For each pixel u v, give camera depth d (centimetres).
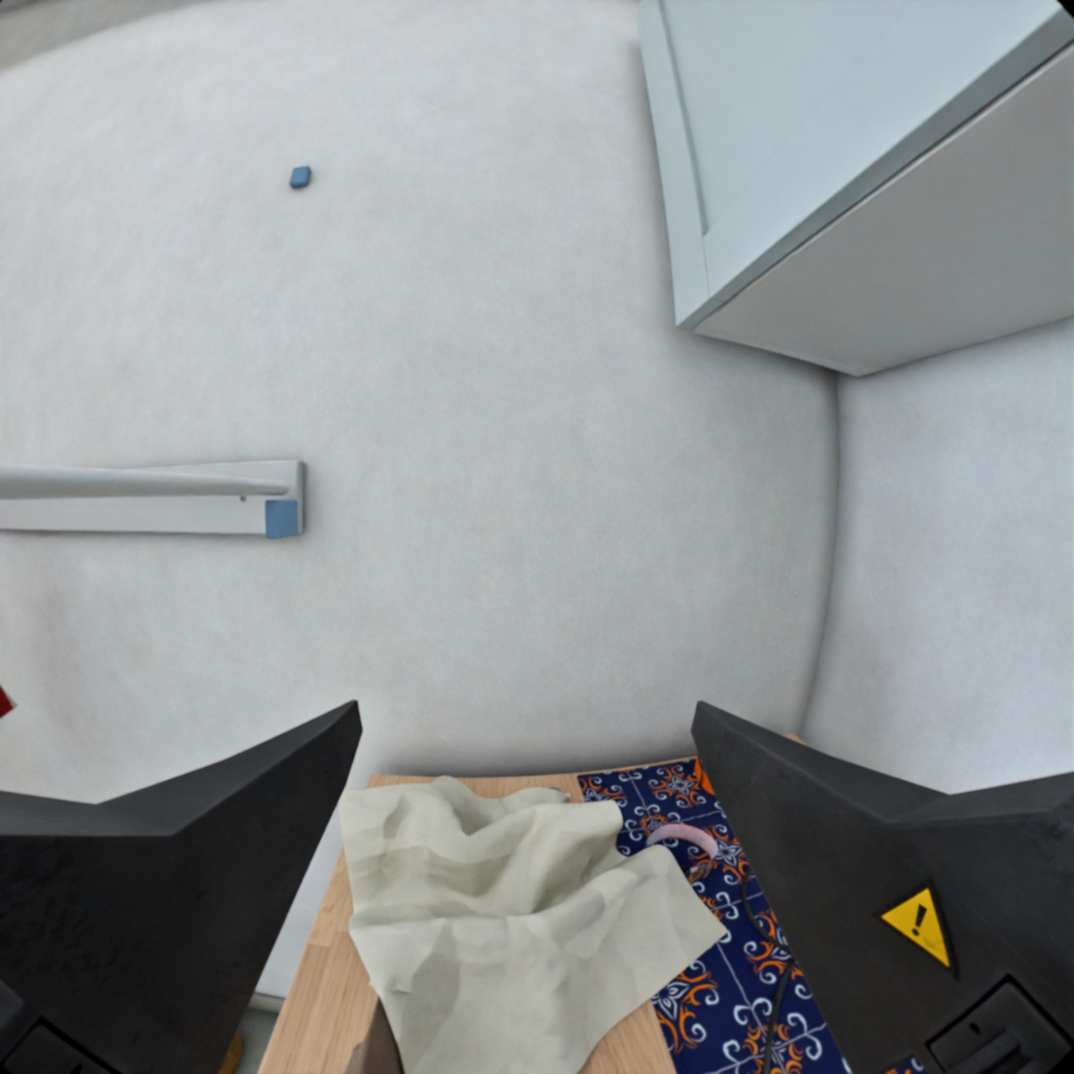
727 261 25.3
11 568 32.0
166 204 30.5
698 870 23.9
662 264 39.0
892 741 31.8
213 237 32.4
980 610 23.8
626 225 38.1
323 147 32.7
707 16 18.5
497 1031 12.0
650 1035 12.4
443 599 40.1
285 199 33.1
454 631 40.6
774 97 15.6
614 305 39.0
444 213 35.8
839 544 44.5
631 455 40.8
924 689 29.0
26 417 30.5
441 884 24.0
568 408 39.6
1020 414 19.4
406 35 31.1
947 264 15.1
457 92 33.6
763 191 19.1
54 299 29.3
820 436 43.4
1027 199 8.3
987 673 22.1
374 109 32.7
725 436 41.8
